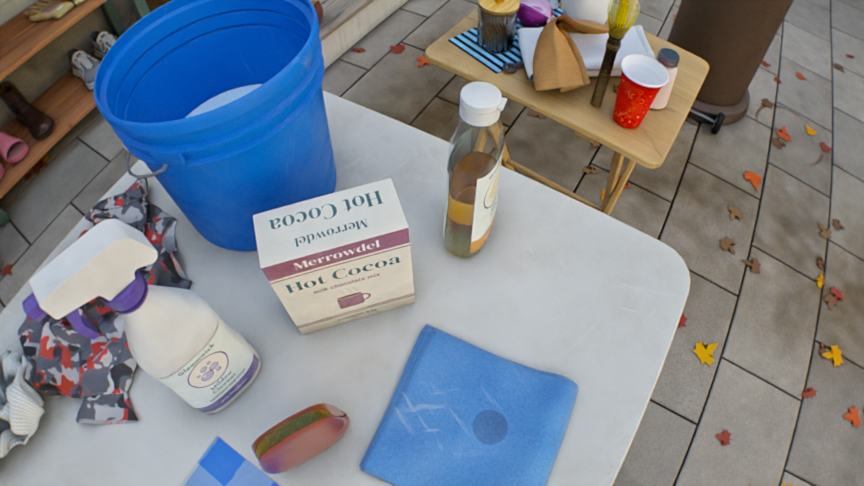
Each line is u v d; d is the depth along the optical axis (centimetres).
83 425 47.5
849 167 163.2
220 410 49.0
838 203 153.5
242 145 43.7
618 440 46.8
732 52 147.8
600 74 76.0
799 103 182.3
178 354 38.1
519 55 88.8
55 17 143.9
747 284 137.3
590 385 50.0
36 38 139.3
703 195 154.7
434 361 51.0
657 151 76.5
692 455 112.4
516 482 43.9
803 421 114.0
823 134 172.6
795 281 137.1
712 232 147.2
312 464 46.3
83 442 46.5
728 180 158.2
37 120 158.7
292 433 39.3
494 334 53.2
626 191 155.8
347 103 72.1
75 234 61.1
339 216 43.2
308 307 48.7
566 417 47.3
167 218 61.3
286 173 50.6
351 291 48.8
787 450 110.4
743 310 132.8
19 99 155.3
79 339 51.3
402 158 66.2
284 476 45.6
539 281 56.4
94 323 52.0
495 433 47.2
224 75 59.7
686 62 89.2
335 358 52.1
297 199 55.0
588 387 49.9
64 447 46.0
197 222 54.8
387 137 68.3
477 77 85.9
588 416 48.3
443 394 49.3
